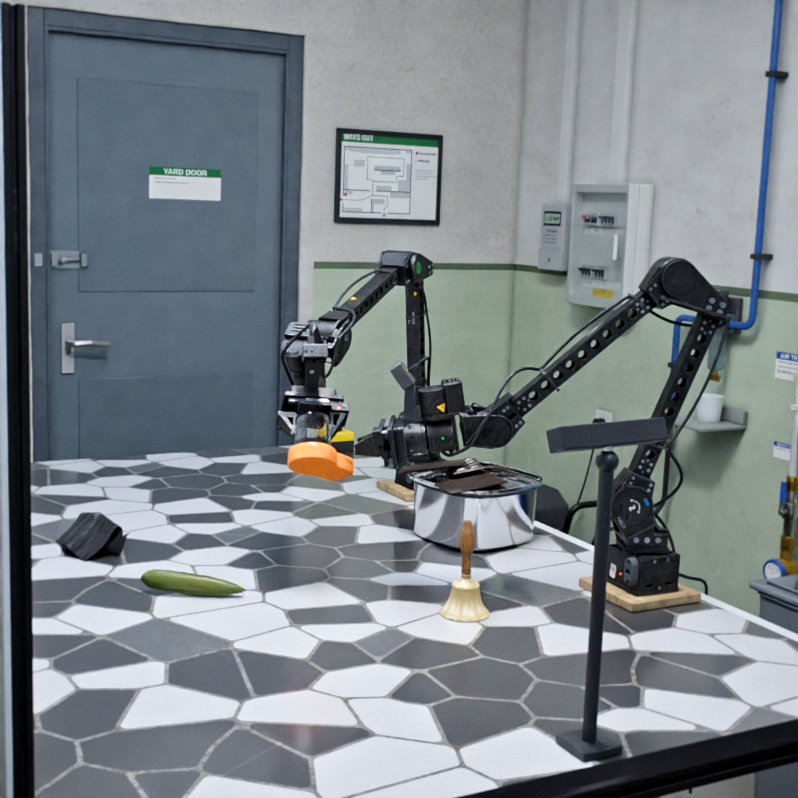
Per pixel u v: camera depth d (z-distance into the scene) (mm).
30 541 1091
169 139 3857
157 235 3887
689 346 2034
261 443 4181
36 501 2599
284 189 4053
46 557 2203
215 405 4074
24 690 1115
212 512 2562
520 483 2462
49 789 1347
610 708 1624
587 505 3761
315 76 4030
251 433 4154
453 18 4245
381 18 4113
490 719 1574
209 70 3887
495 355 4554
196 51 3857
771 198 3392
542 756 1473
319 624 1905
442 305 4407
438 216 4325
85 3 3638
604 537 1447
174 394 3998
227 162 3961
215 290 4010
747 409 3509
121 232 3829
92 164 3753
